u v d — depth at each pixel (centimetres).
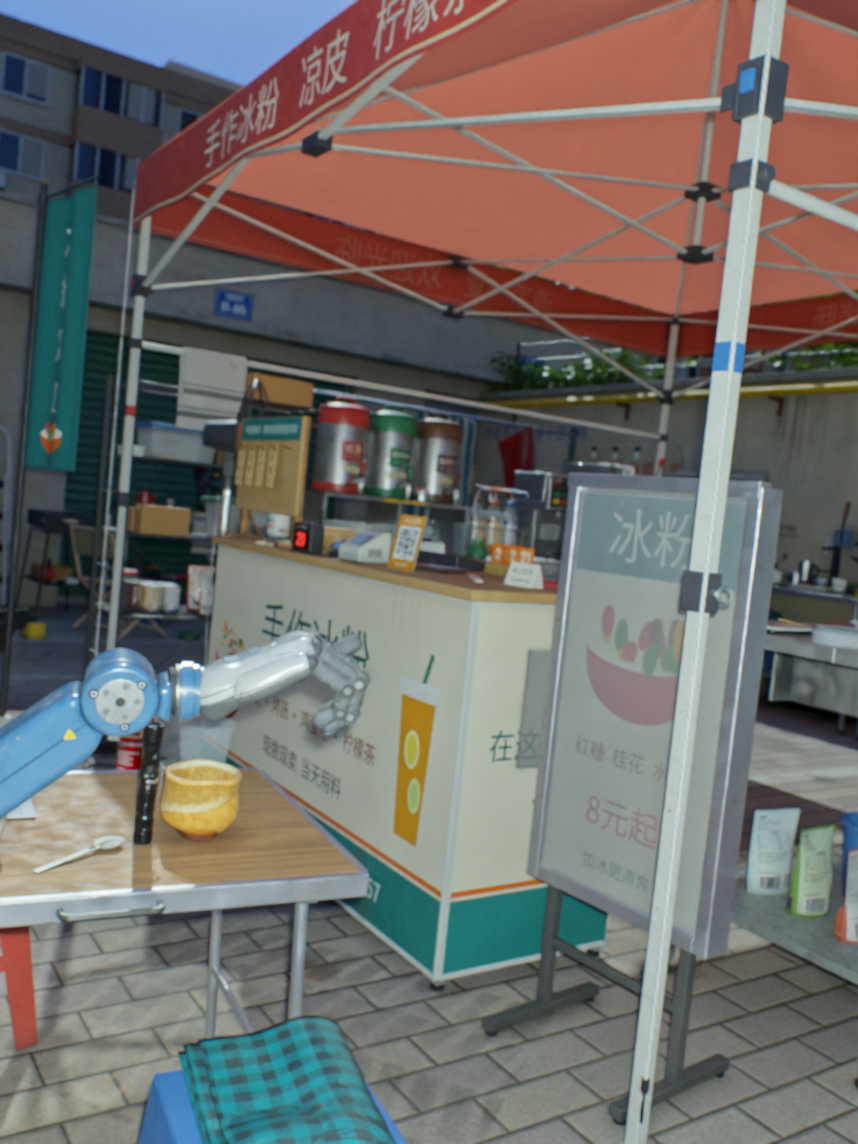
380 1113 116.4
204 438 362.9
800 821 388.1
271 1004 208.0
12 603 353.0
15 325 747.7
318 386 909.8
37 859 131.5
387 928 235.8
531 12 263.2
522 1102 182.2
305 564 280.9
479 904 223.3
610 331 520.7
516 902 229.4
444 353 960.3
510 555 272.0
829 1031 221.0
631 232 454.4
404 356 899.2
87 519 718.8
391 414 423.9
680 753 147.2
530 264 474.6
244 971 221.1
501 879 226.1
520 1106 180.9
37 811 149.0
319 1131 108.0
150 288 384.5
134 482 827.0
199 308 823.5
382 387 444.1
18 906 118.6
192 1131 113.2
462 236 443.6
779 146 384.6
